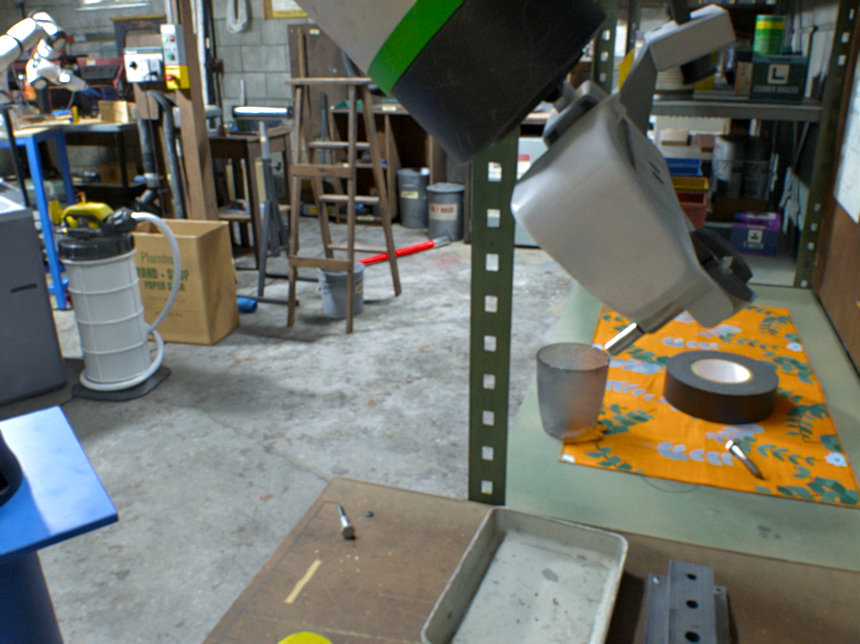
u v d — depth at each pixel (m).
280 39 5.523
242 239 4.864
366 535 0.632
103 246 2.599
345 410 2.659
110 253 2.613
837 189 1.220
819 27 1.618
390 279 4.185
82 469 0.790
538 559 0.594
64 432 0.868
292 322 3.480
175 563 1.877
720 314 0.346
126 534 1.992
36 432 0.868
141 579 1.819
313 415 2.627
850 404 0.932
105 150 6.430
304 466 2.306
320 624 0.535
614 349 0.424
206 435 2.503
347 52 0.343
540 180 0.295
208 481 2.235
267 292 3.982
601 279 0.289
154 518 2.060
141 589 1.785
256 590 0.569
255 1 5.477
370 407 2.679
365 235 5.195
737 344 1.122
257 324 3.515
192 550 1.926
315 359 3.105
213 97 5.889
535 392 0.977
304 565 0.596
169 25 3.410
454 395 2.763
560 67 0.307
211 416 2.633
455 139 0.338
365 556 0.606
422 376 2.928
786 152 1.910
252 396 2.780
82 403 2.743
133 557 1.900
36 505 0.726
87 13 5.987
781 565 0.586
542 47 0.305
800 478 0.772
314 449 2.403
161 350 2.928
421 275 4.252
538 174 0.302
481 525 0.598
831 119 1.260
